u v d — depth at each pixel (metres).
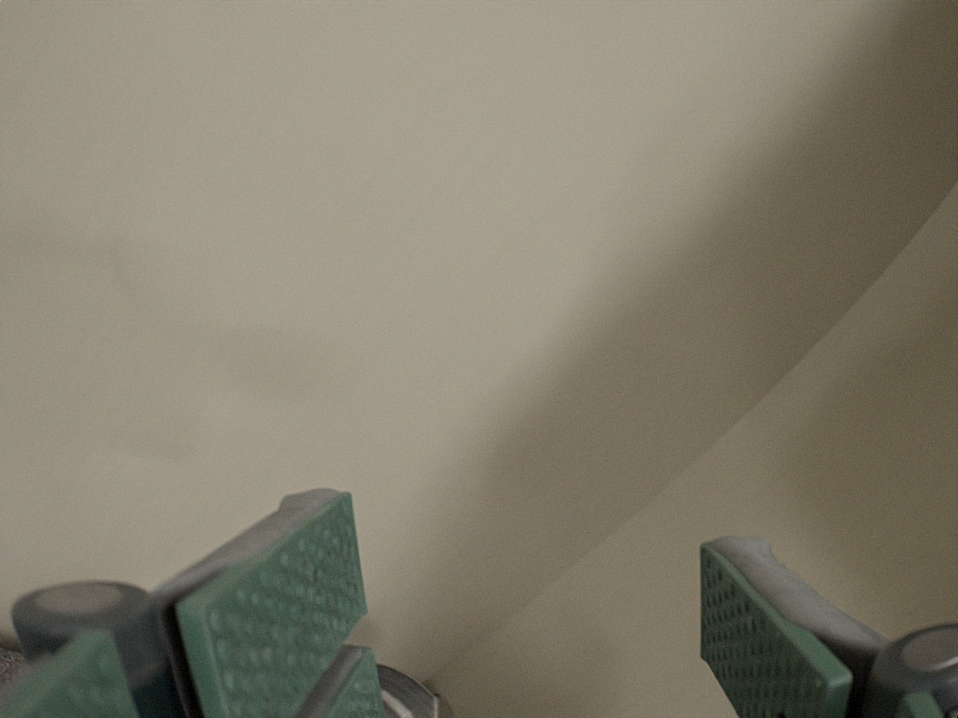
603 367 0.433
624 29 0.285
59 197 0.242
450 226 0.323
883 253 0.475
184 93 0.238
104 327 0.288
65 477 0.333
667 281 0.403
